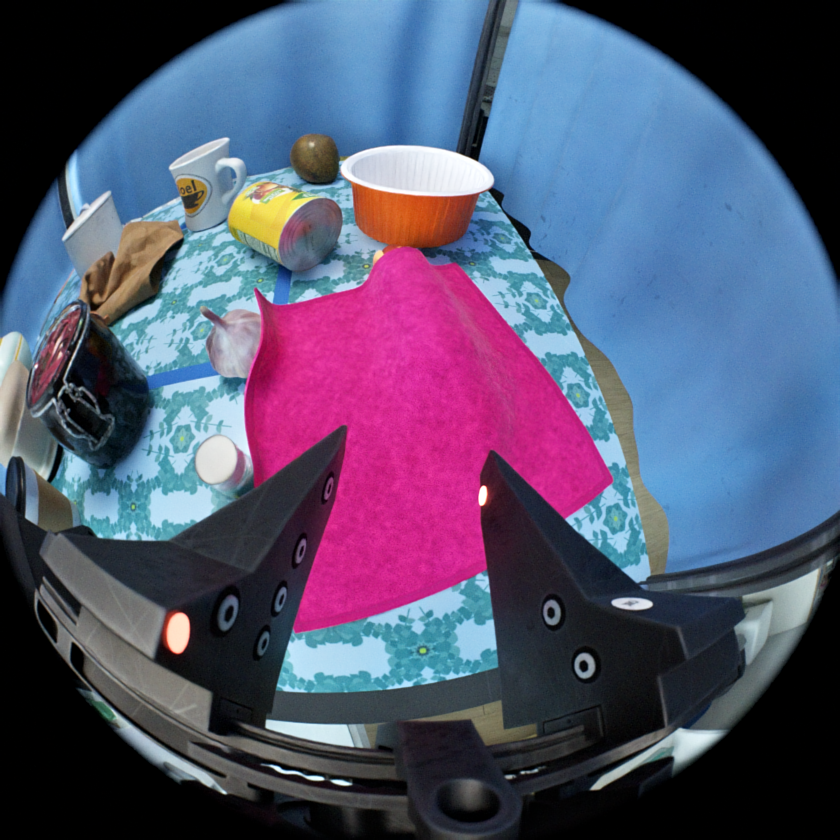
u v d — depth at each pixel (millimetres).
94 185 190
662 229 158
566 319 294
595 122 166
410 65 260
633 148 160
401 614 176
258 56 153
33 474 89
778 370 91
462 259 312
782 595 504
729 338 136
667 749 228
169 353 232
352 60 235
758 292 100
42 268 167
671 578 158
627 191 173
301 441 213
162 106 148
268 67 189
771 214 56
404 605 178
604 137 175
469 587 187
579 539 62
